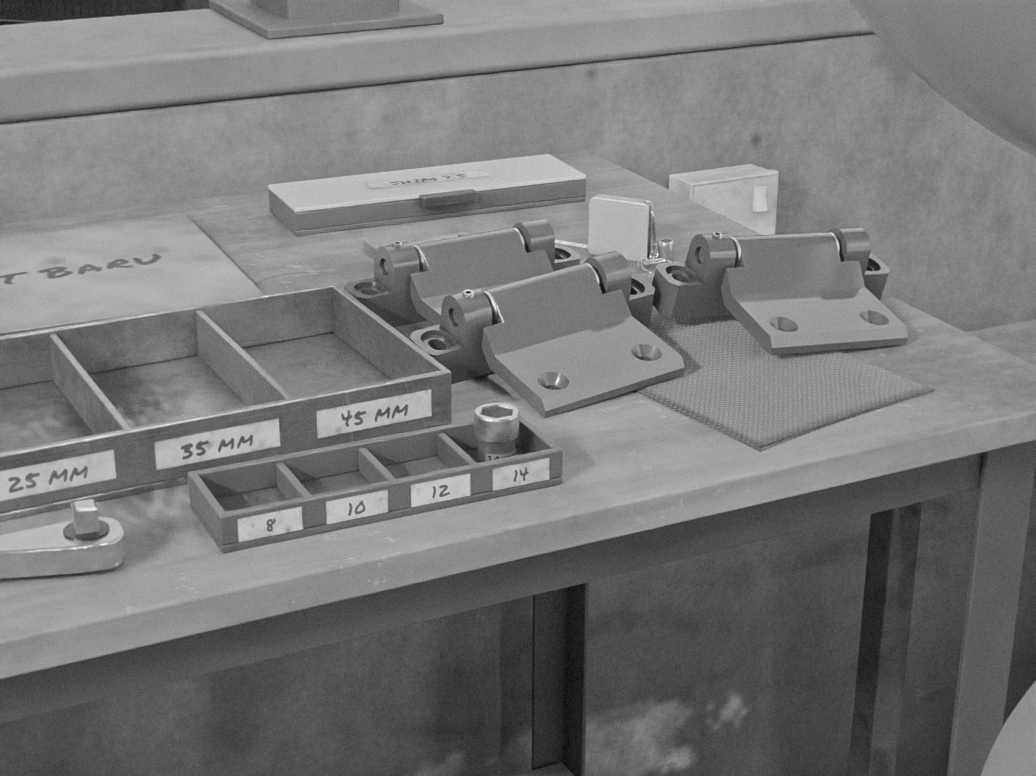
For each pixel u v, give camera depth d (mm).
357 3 1333
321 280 1100
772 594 1691
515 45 1366
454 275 1023
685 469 847
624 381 925
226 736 1468
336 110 1323
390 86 1337
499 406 839
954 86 230
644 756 1688
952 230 1637
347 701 1511
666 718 1684
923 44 225
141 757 1438
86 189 1258
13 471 786
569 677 1533
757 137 1503
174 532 784
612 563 855
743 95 1482
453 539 779
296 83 1297
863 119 1547
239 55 1271
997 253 1672
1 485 786
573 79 1404
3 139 1220
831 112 1529
